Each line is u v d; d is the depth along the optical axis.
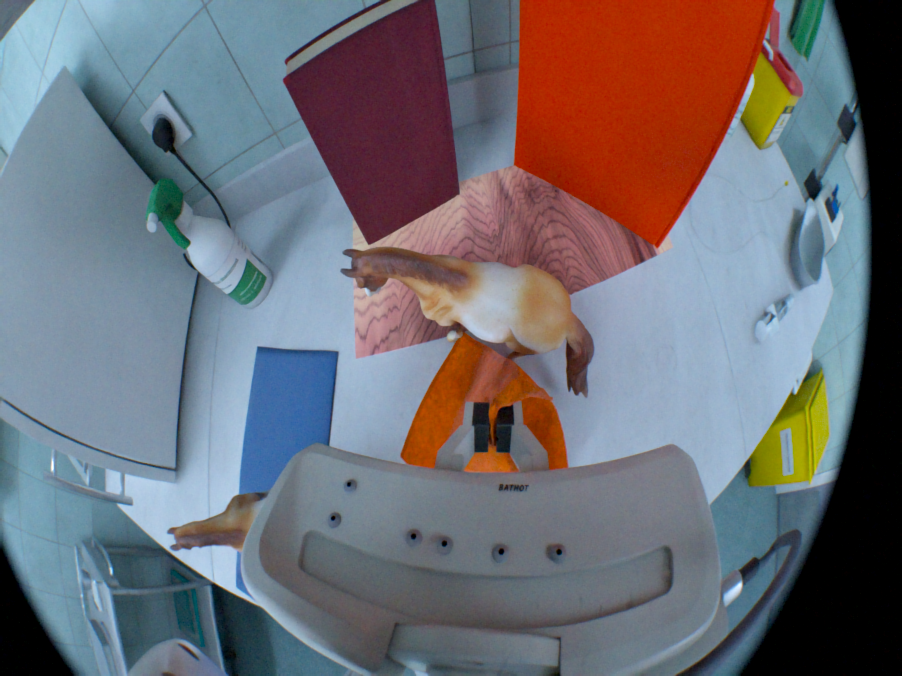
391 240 0.382
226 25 0.269
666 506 0.052
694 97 0.140
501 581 0.061
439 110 0.280
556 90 0.256
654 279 0.258
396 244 0.377
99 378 0.204
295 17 0.291
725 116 0.119
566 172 0.318
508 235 0.339
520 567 0.062
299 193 0.479
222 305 0.425
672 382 0.205
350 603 0.059
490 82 0.383
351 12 0.302
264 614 0.780
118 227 0.281
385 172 0.311
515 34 0.342
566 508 0.073
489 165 0.394
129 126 0.304
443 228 0.368
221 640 0.655
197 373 0.381
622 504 0.063
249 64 0.317
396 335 0.325
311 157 0.439
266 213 0.485
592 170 0.285
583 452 0.218
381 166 0.303
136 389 0.268
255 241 0.464
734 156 0.261
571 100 0.250
